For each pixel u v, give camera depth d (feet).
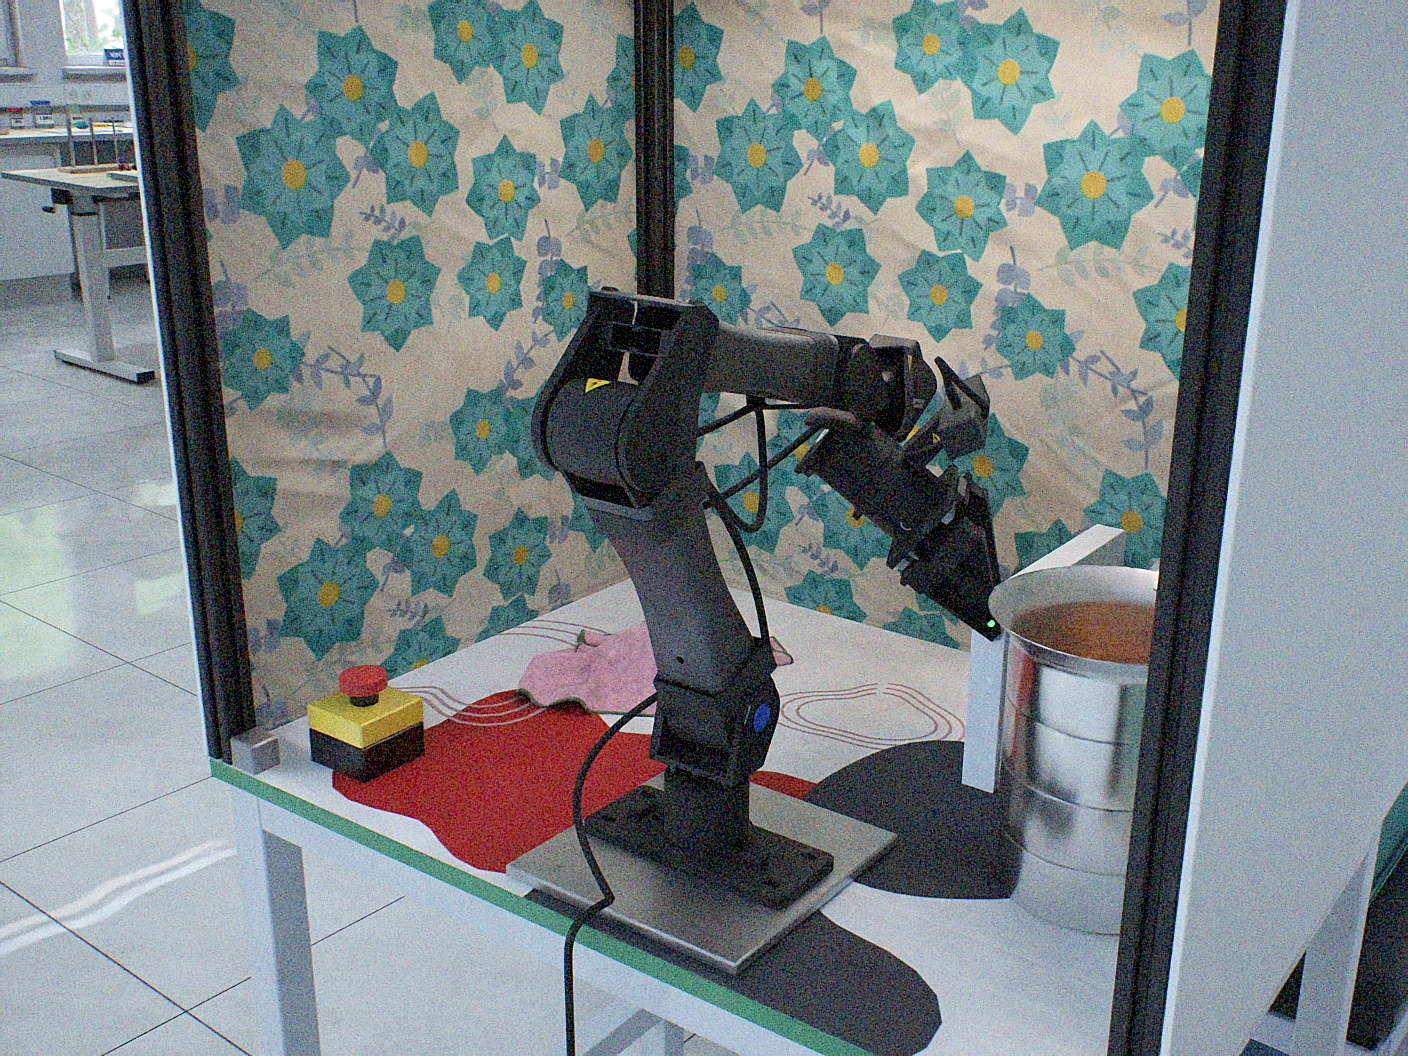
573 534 5.349
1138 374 4.492
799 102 4.907
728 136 5.096
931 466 4.980
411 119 4.377
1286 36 2.139
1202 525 2.399
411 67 4.339
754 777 4.208
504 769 4.213
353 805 4.000
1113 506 4.648
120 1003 7.126
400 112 4.339
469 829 3.899
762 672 3.605
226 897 7.995
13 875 8.139
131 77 3.644
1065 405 4.652
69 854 8.354
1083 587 3.789
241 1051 6.823
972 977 3.353
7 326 21.685
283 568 4.318
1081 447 4.658
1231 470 2.349
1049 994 3.302
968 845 3.891
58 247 22.945
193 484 3.935
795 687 4.783
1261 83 2.175
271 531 4.257
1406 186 2.857
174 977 7.327
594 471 3.067
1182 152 4.249
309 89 4.069
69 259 23.119
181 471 3.951
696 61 5.091
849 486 3.929
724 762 3.663
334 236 4.234
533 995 7.270
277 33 3.953
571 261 5.058
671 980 3.385
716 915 3.494
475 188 4.636
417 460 4.662
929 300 4.825
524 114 4.745
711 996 3.324
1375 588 3.372
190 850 8.428
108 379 18.826
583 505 5.362
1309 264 2.419
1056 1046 3.134
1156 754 2.550
